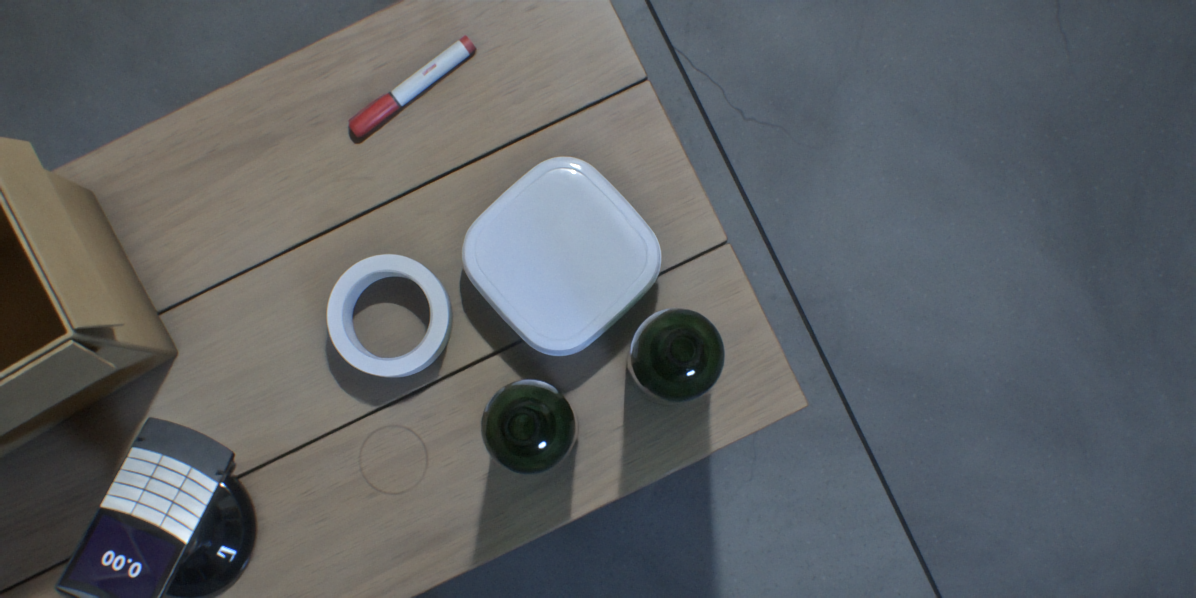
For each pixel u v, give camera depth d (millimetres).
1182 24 2394
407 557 1485
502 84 1514
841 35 2391
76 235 1273
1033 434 2352
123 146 1510
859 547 2342
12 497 1488
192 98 2383
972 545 2341
